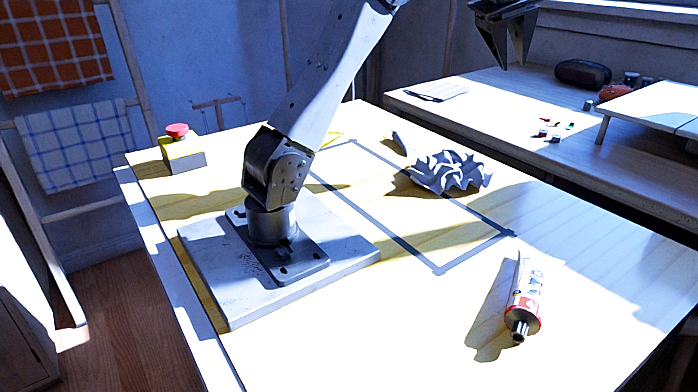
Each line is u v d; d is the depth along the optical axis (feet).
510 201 2.258
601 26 3.942
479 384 1.324
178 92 5.181
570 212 2.163
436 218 2.123
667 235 4.074
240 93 5.662
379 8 1.591
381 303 1.625
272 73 5.812
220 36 5.189
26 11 3.635
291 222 1.788
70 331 4.504
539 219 2.110
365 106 3.588
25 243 4.411
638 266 1.800
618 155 2.589
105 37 4.493
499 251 1.893
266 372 1.366
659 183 2.287
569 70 3.821
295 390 1.311
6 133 4.344
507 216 2.135
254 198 1.727
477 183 2.342
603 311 1.582
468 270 1.785
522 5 2.108
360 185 2.418
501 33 2.199
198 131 5.544
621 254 1.870
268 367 1.382
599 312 1.578
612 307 1.599
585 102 3.265
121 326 4.558
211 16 5.028
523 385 1.320
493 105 3.397
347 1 1.593
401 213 2.165
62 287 4.361
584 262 1.825
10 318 3.301
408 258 1.855
